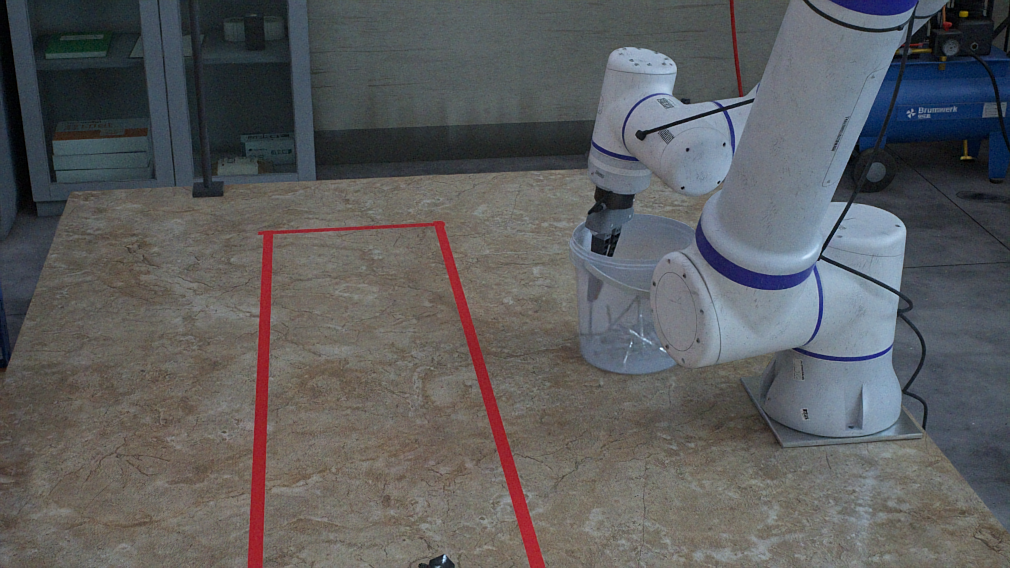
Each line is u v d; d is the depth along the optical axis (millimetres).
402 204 2910
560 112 5325
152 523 1865
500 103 5281
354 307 2464
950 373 3804
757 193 1791
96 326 2395
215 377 2232
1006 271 4415
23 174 4925
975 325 4069
